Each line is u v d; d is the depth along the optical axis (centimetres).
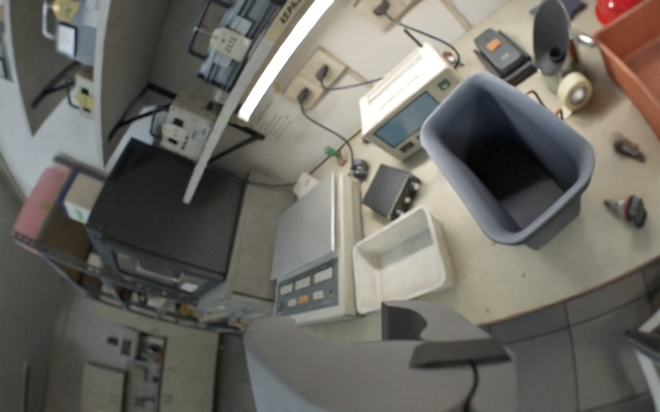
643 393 25.7
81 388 210.5
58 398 176.7
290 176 100.1
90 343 253.7
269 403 7.3
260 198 89.2
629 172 17.4
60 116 65.6
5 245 108.7
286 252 65.3
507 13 38.9
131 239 58.6
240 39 35.0
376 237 46.9
